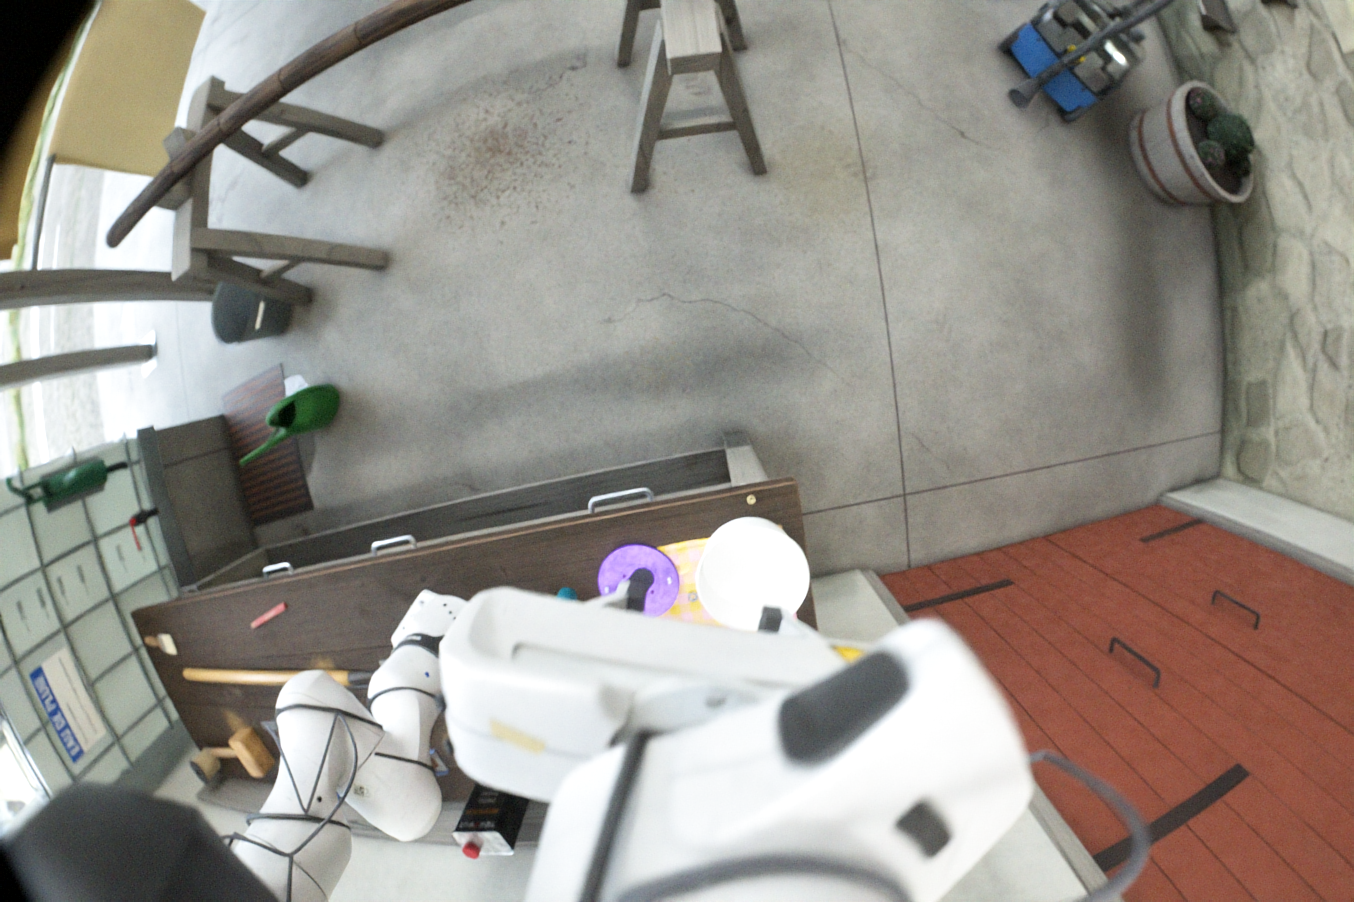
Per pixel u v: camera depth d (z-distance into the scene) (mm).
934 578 1710
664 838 76
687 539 755
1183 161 1256
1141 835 87
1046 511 1864
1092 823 673
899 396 1647
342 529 1222
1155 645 1082
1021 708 1014
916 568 1810
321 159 1050
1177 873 509
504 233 1303
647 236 1387
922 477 1739
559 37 1120
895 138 1399
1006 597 1495
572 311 1414
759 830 75
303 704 355
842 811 81
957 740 90
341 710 390
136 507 732
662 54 680
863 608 1522
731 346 1523
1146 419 1836
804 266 1486
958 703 89
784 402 1596
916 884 92
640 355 1486
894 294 1550
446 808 808
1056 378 1717
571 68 1169
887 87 1339
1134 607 1269
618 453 1558
